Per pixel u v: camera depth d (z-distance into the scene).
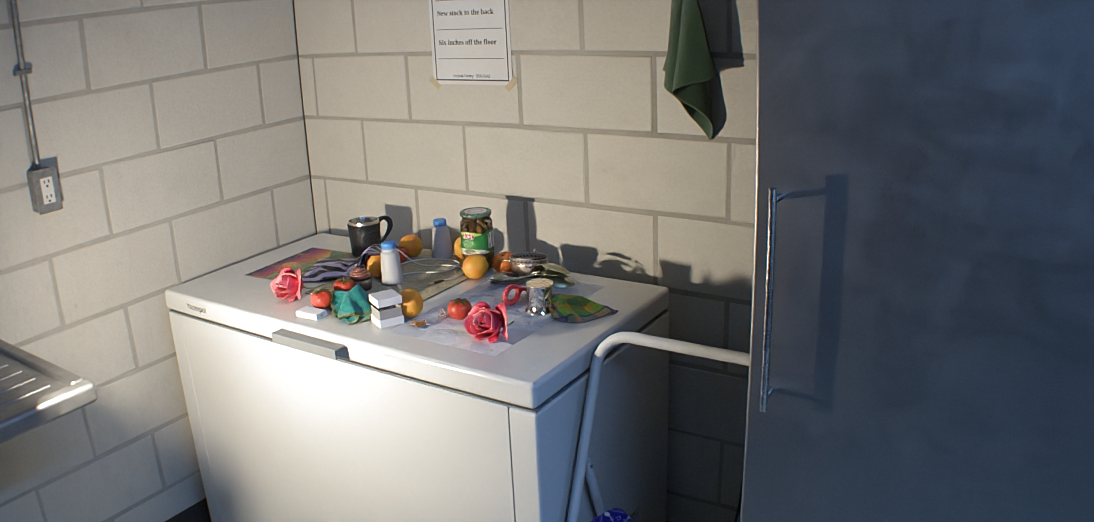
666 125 2.191
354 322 2.068
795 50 1.162
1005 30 0.999
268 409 2.254
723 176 2.143
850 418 1.263
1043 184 1.023
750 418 1.360
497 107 2.464
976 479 1.172
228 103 2.643
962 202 1.089
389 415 1.984
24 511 2.199
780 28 1.165
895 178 1.133
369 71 2.693
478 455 1.858
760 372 1.328
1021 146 1.027
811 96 1.168
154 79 2.408
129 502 2.498
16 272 2.124
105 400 2.397
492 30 2.398
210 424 2.448
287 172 2.888
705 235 2.215
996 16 1.001
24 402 1.647
